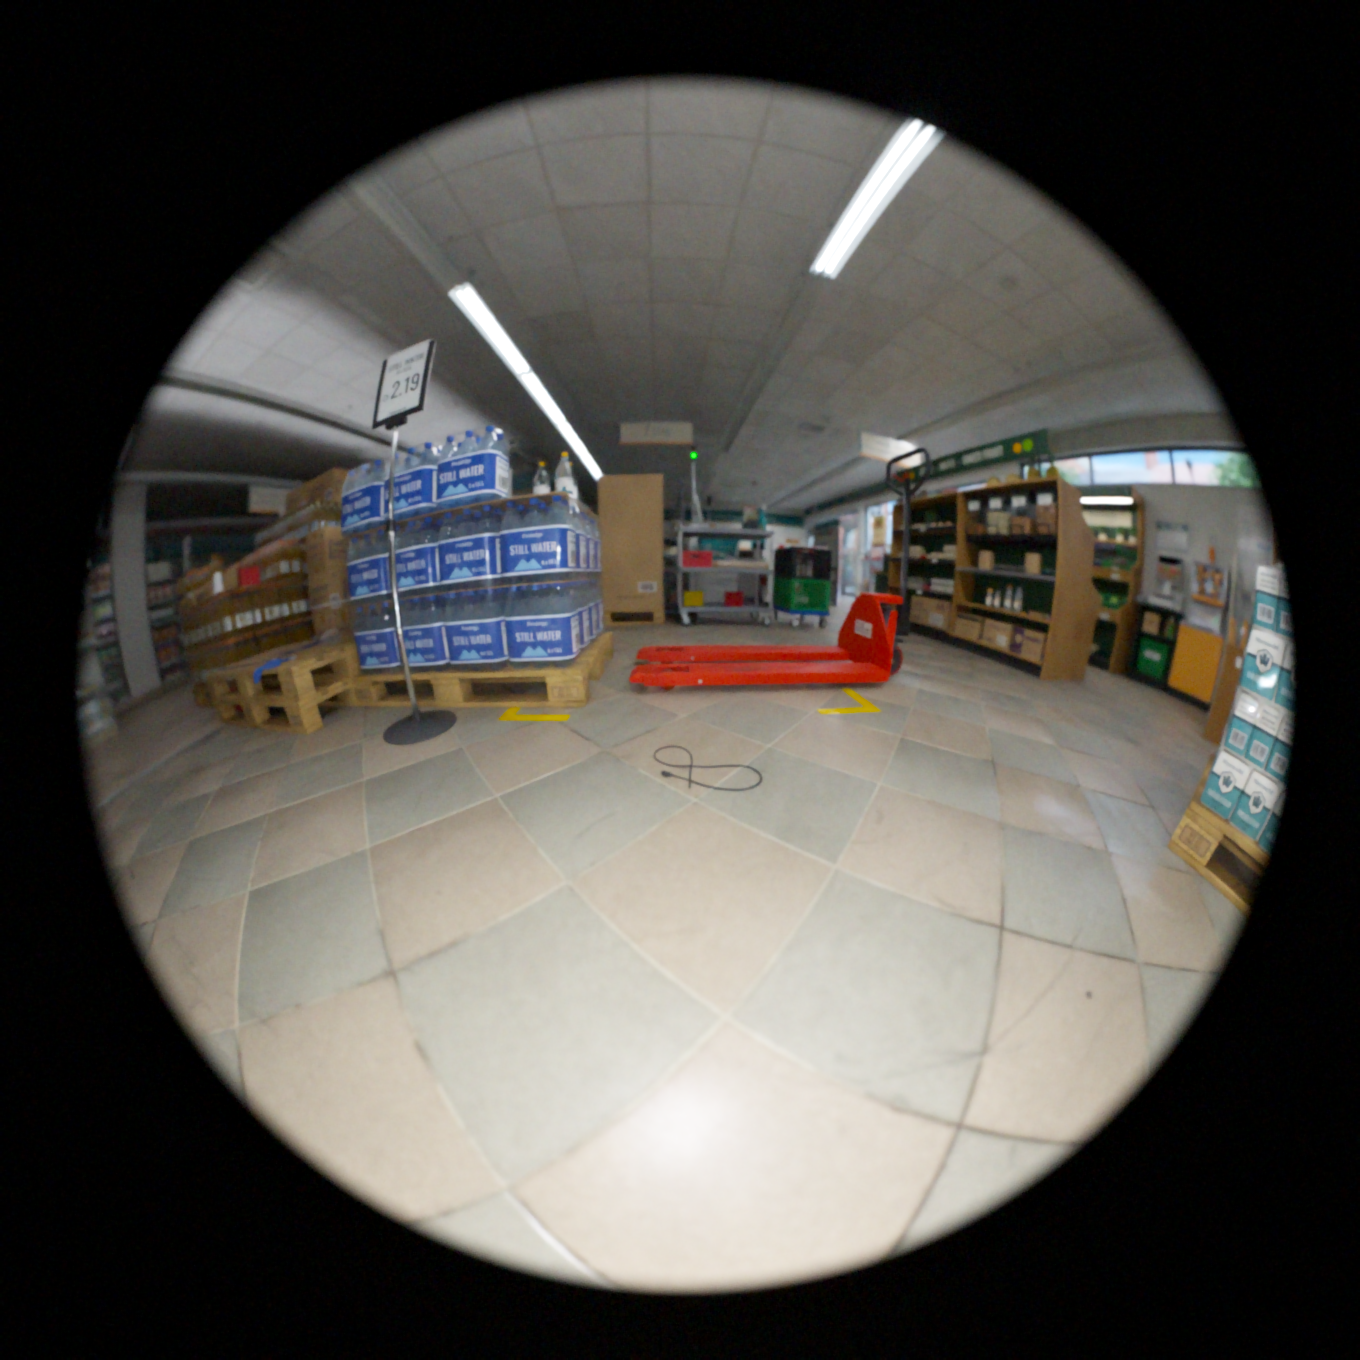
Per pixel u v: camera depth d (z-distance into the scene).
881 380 2.813
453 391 2.828
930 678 1.625
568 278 1.477
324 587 1.463
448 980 0.292
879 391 3.081
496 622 1.169
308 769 0.674
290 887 0.312
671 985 0.342
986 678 1.640
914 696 1.359
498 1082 0.182
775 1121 0.162
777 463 6.858
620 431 3.814
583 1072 0.218
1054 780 0.644
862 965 0.341
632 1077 0.219
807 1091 0.191
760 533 2.836
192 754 0.498
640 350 2.741
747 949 0.394
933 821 0.606
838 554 5.369
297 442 2.196
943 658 2.103
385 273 0.707
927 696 1.356
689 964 0.373
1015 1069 0.114
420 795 0.678
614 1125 0.160
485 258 1.008
